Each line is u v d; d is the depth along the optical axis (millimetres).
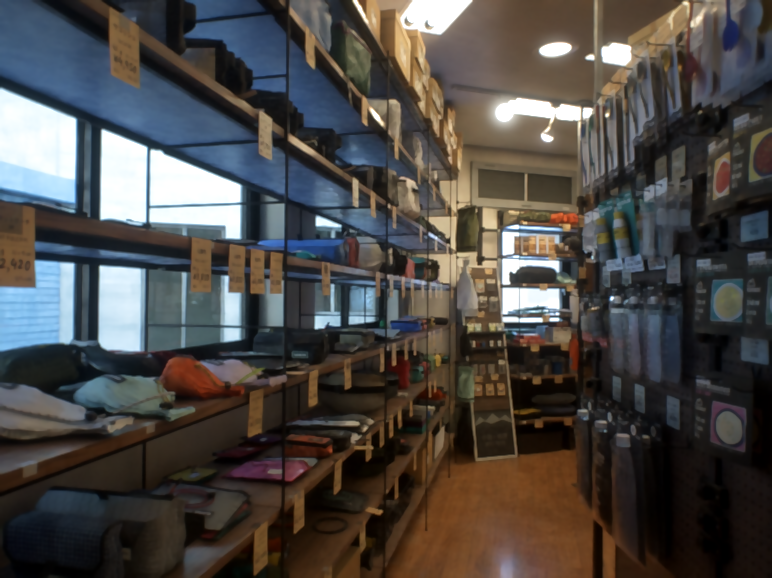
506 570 2511
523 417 4389
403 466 2414
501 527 2985
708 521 1273
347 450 1659
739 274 1103
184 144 1269
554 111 3645
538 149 4834
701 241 1333
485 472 3934
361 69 1759
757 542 1142
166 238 817
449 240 4084
